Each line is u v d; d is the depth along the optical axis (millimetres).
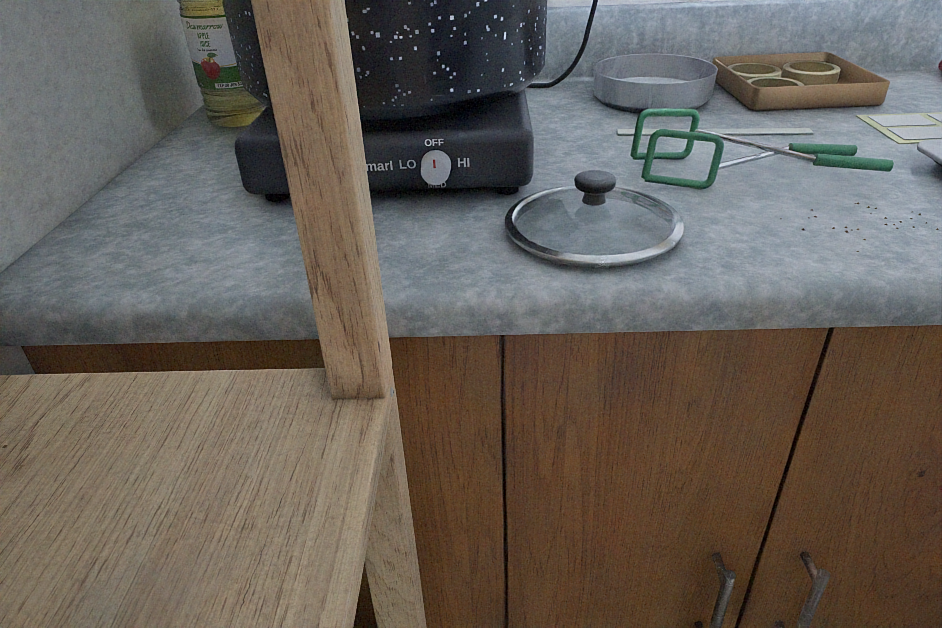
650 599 767
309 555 348
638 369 582
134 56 781
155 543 358
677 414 610
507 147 607
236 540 358
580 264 519
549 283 510
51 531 368
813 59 964
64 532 367
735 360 575
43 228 615
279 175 625
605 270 523
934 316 499
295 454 410
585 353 573
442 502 681
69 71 659
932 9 931
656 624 794
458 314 505
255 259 561
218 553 352
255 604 326
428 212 626
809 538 703
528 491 670
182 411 448
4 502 387
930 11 932
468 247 564
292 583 335
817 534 699
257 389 464
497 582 753
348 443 416
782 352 569
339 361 433
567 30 953
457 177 624
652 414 610
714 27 948
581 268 527
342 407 445
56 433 434
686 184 644
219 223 624
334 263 393
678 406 605
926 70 967
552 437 628
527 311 503
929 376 581
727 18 941
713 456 639
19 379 484
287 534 360
